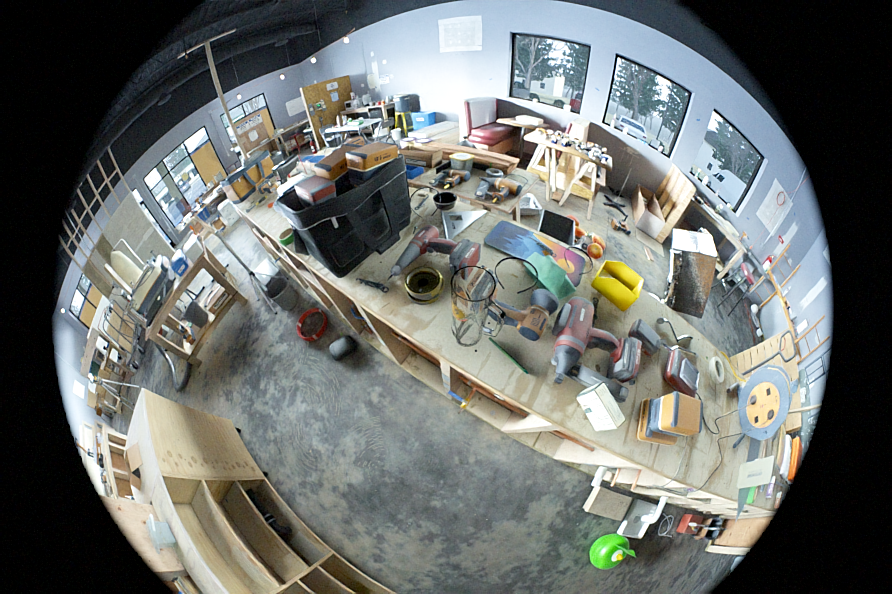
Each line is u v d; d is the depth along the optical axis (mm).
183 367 1418
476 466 1121
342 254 590
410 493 1039
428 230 692
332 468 1105
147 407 354
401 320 587
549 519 869
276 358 1524
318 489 1012
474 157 1422
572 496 931
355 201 529
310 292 1821
